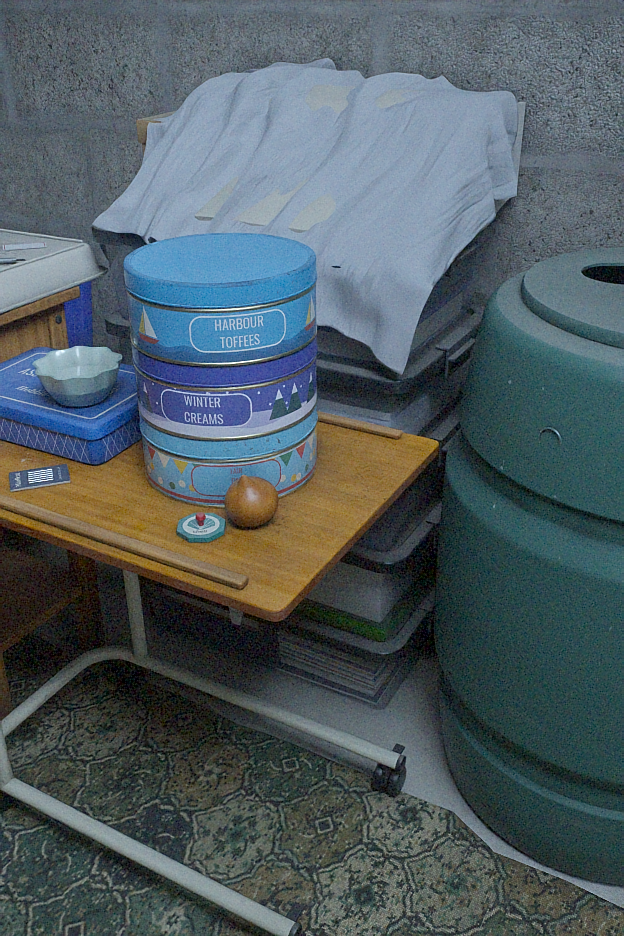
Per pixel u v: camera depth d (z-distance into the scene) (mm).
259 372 966
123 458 1146
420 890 1307
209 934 1250
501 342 1110
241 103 1398
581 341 1035
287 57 1607
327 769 1510
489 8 1407
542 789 1257
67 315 2077
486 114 1291
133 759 1533
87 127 1888
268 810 1437
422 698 1665
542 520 1095
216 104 1451
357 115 1329
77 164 1943
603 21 1338
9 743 1567
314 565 935
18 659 1760
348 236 1261
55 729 1595
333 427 1218
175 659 1767
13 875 1335
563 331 1063
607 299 1107
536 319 1100
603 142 1409
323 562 940
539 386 1051
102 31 1773
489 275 1592
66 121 1909
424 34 1474
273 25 1595
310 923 1263
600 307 1082
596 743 1153
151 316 950
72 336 2089
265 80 1426
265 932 1252
